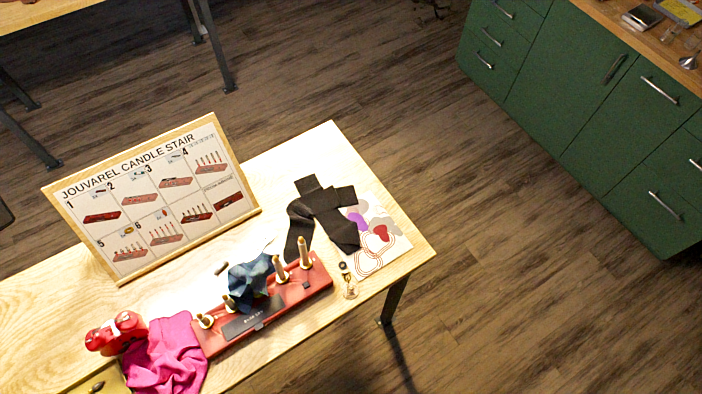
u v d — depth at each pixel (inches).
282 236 51.00
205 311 46.55
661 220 78.72
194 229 49.45
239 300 45.55
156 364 41.84
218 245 50.31
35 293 47.22
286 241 50.60
